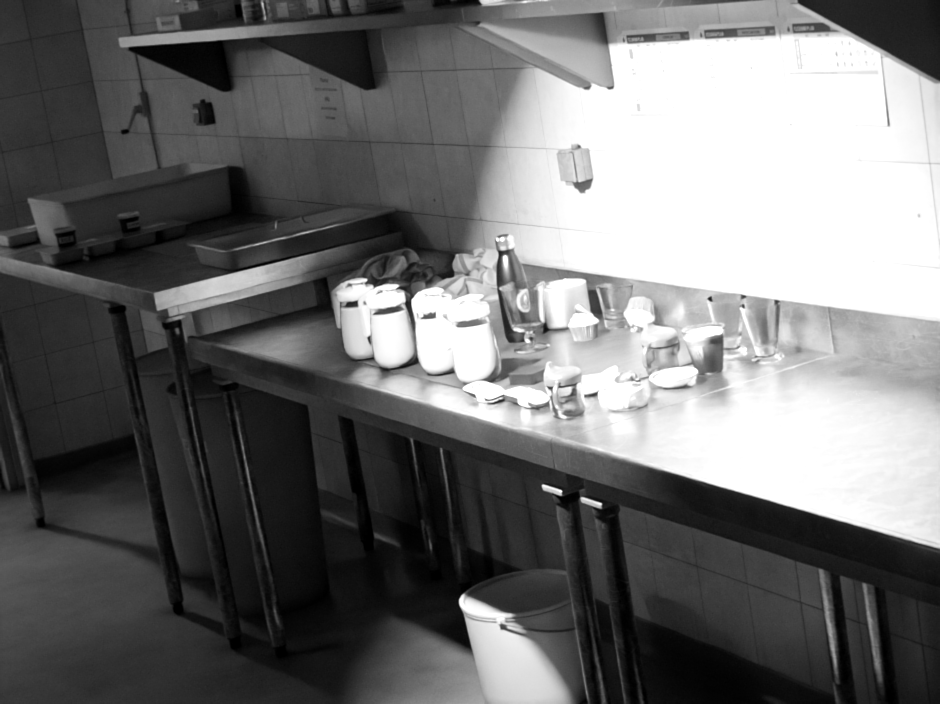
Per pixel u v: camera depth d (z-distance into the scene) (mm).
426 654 5396
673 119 4465
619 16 4563
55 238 6677
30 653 5954
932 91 3715
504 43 4610
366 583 6068
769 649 4647
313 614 5871
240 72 6589
